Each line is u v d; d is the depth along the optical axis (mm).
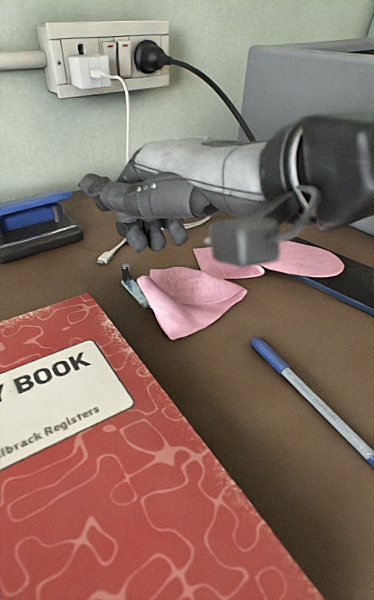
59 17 491
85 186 315
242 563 194
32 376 291
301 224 136
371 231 513
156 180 260
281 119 560
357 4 766
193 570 192
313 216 212
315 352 346
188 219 557
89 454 241
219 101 707
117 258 472
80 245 497
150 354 344
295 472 257
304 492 247
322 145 180
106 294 414
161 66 520
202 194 246
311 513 236
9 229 492
